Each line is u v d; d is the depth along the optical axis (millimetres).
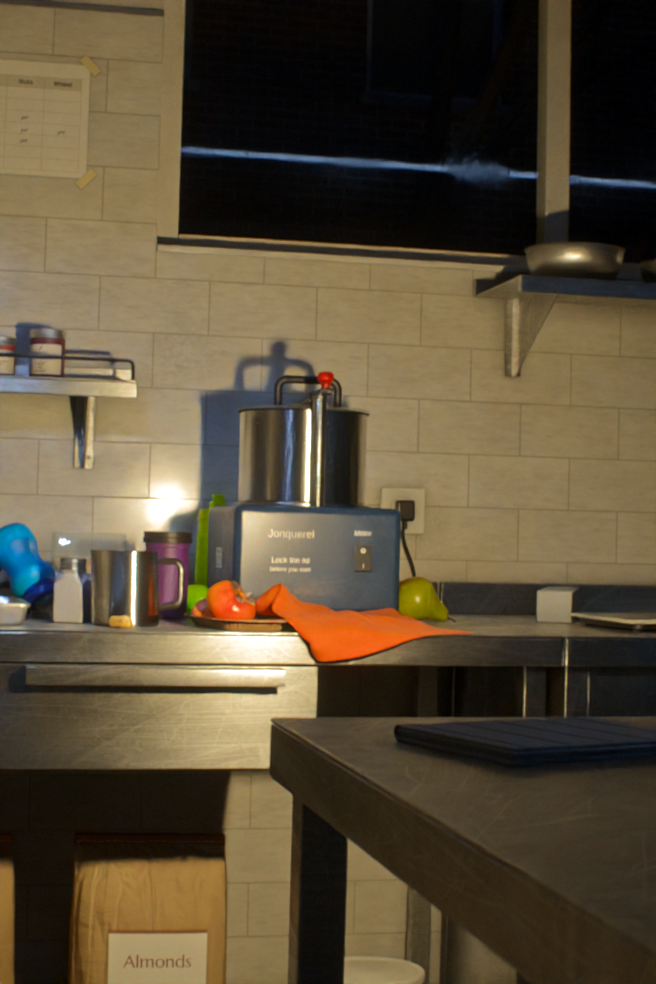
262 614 2550
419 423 3194
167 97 3199
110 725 2374
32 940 3019
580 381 3264
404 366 3191
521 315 3179
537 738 1095
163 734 2389
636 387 3288
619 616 2752
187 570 2738
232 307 3125
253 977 3102
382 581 2702
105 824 3052
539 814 855
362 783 994
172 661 2389
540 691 2535
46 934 3025
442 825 830
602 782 974
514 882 720
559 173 3363
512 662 2494
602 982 618
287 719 1278
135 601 2471
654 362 3298
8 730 2344
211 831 3092
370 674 3162
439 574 3195
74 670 2332
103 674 2340
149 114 3101
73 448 3057
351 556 2693
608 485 3271
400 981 2616
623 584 3273
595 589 3239
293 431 2730
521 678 2542
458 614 3166
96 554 2481
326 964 1227
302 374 3149
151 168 3099
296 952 1226
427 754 1088
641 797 918
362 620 2500
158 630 2404
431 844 847
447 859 819
